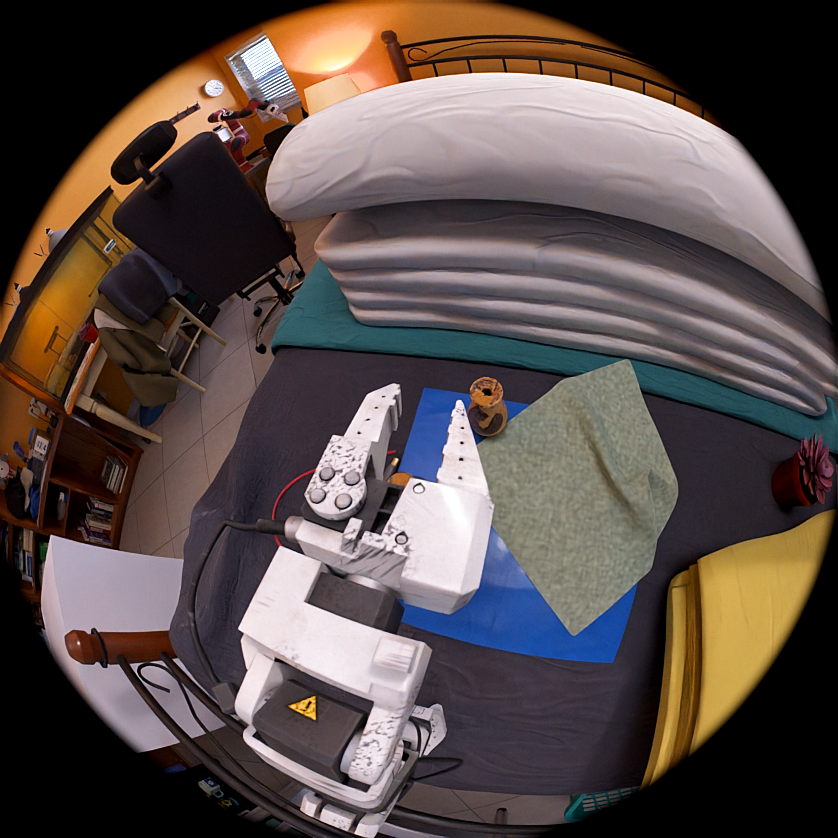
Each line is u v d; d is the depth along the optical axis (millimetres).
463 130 175
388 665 61
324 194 255
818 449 131
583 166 158
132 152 320
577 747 191
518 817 365
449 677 287
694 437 311
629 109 114
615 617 264
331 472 107
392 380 464
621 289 271
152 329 1085
